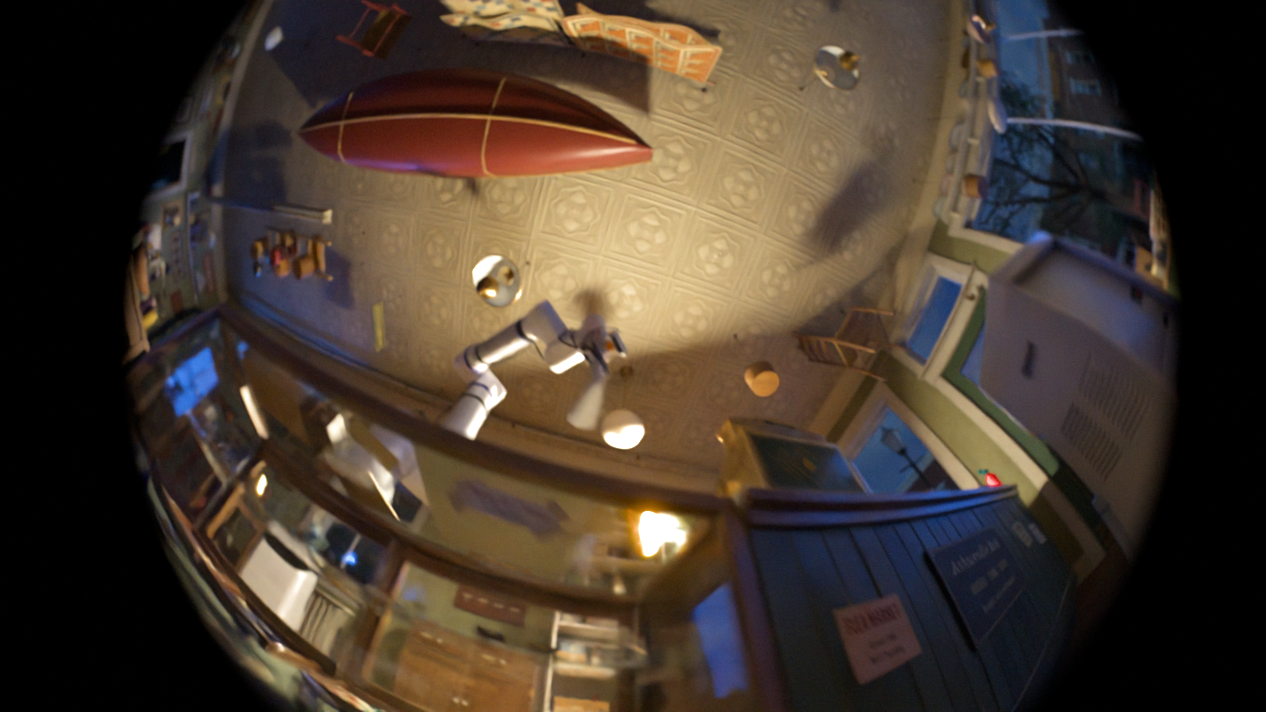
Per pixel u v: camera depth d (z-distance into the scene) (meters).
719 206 2.289
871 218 2.304
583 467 3.316
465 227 2.253
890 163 2.057
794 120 1.959
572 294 2.566
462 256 2.360
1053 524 0.524
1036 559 0.345
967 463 1.405
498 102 1.323
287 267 1.496
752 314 2.698
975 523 0.548
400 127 1.281
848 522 0.487
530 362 2.833
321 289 2.323
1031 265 0.300
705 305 2.650
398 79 1.134
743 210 2.304
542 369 2.870
